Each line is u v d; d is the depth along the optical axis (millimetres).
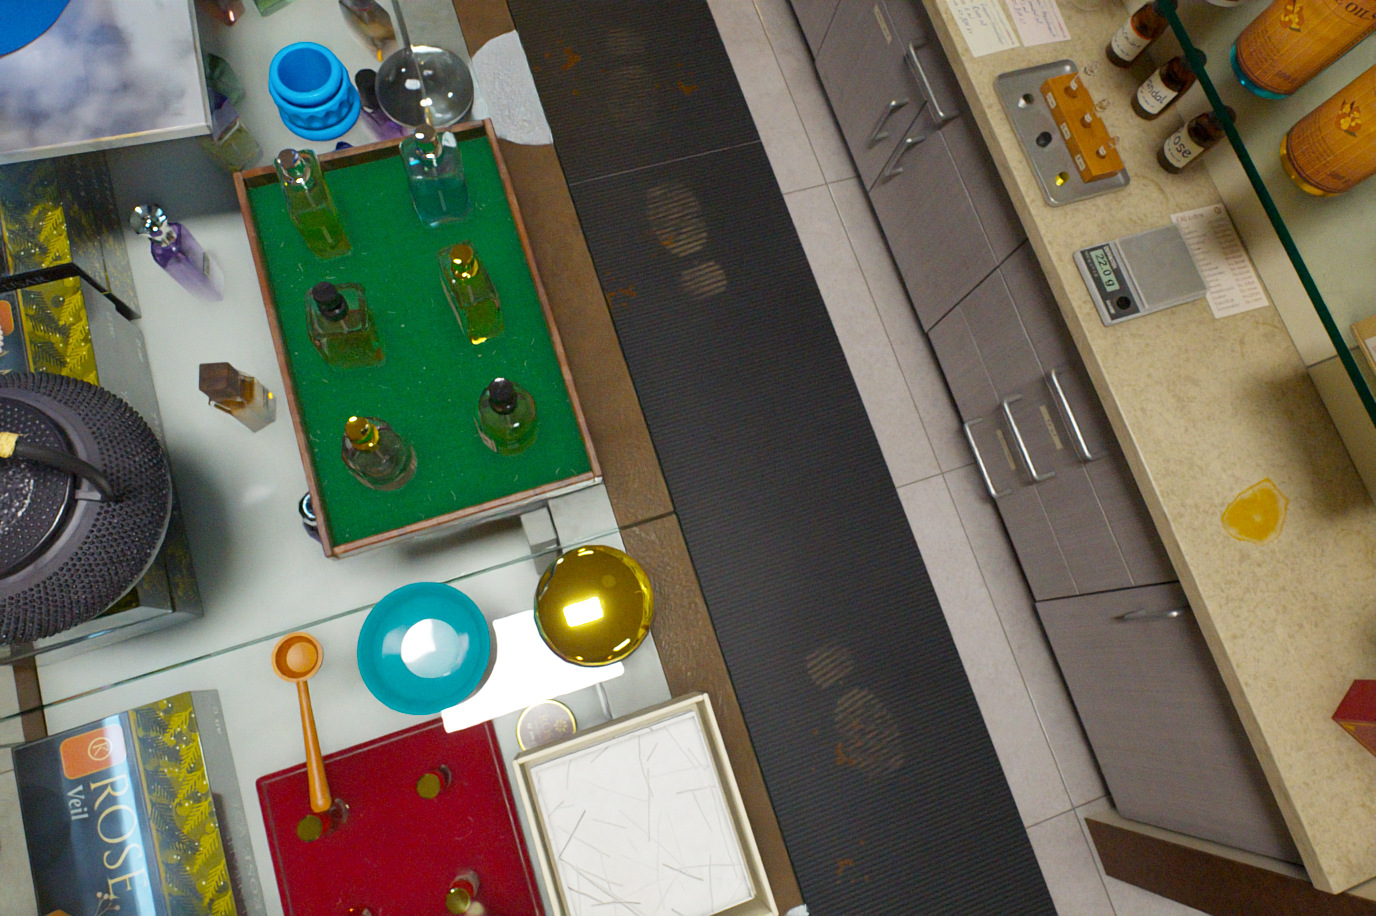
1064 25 1225
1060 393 1202
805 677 1467
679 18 1757
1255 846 1128
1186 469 1079
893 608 1512
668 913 529
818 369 1605
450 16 721
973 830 1437
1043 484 1359
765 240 1657
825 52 1639
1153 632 1205
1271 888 1081
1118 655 1296
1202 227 1167
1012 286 1293
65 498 489
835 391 1598
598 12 1739
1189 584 1057
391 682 561
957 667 1499
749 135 1708
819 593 1504
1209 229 1168
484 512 595
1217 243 1164
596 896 526
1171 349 1118
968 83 1195
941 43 1228
